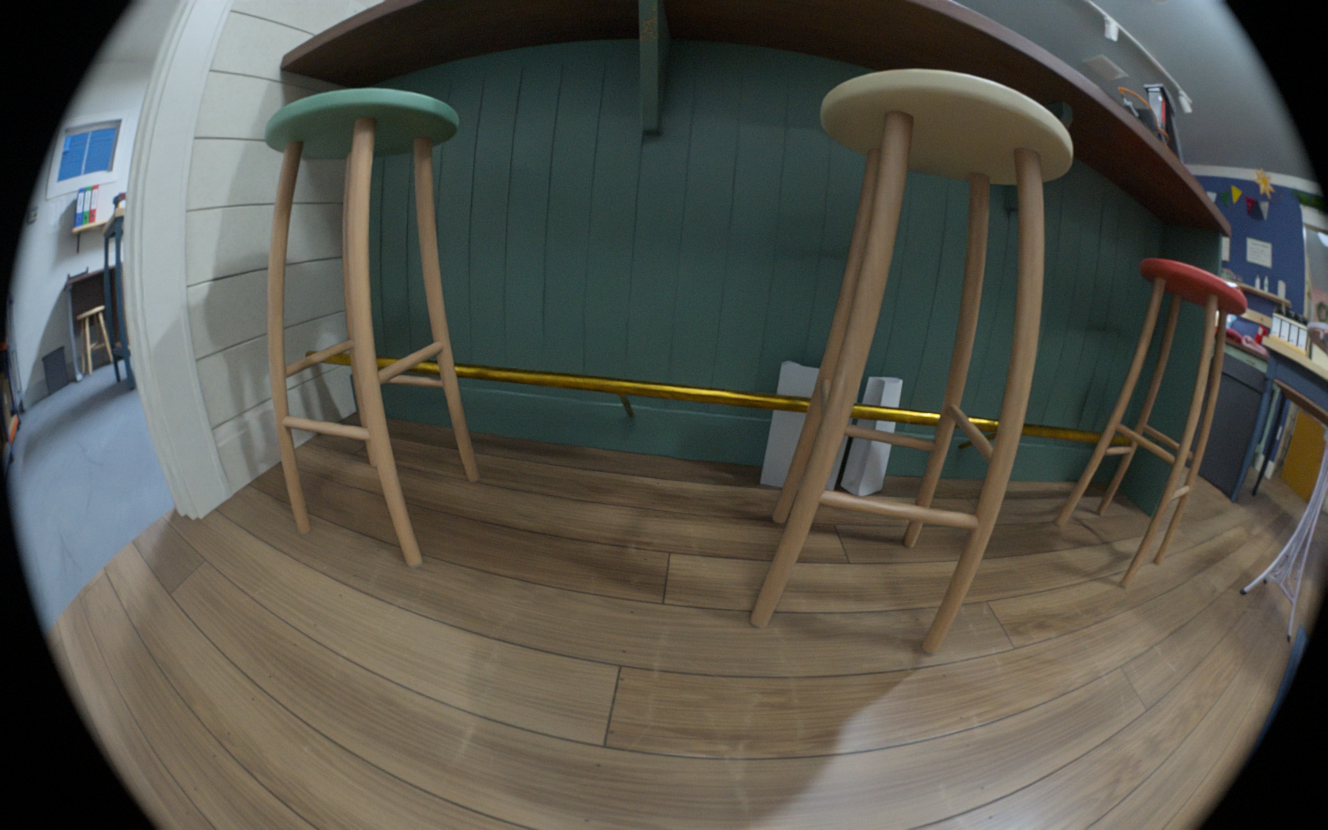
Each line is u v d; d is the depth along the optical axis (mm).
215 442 458
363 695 286
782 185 703
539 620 457
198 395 407
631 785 271
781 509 688
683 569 578
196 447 404
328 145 386
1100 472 842
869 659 421
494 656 392
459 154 707
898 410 681
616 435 891
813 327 794
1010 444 337
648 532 654
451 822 192
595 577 544
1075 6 816
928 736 301
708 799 261
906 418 678
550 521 651
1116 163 471
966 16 328
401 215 756
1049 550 589
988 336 763
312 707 241
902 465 872
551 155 704
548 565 554
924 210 689
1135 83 1041
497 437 906
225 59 227
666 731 334
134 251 206
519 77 645
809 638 460
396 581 460
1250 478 727
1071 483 852
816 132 659
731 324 804
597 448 906
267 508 503
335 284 789
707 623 483
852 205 703
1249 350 840
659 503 735
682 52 618
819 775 279
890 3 360
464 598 465
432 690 326
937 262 723
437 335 598
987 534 363
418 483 690
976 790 215
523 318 827
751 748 316
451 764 251
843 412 387
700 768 294
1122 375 744
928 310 759
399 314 839
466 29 499
